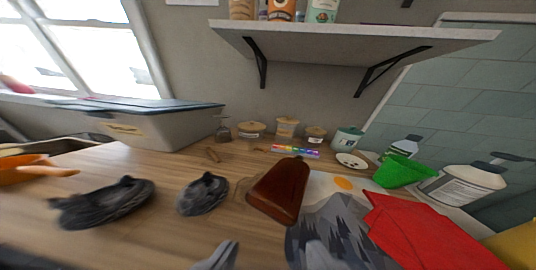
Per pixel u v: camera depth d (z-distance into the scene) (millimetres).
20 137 1007
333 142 456
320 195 229
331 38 237
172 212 173
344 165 348
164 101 346
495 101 380
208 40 422
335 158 393
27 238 130
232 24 235
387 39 221
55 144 469
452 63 347
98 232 142
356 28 210
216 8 370
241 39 283
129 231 145
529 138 423
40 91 817
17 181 191
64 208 113
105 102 251
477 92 375
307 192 233
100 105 221
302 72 430
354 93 441
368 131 505
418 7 306
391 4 310
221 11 372
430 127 456
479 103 390
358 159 378
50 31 588
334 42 252
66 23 547
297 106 504
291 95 482
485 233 219
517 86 352
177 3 377
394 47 247
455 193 246
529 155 455
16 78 708
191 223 161
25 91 741
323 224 176
